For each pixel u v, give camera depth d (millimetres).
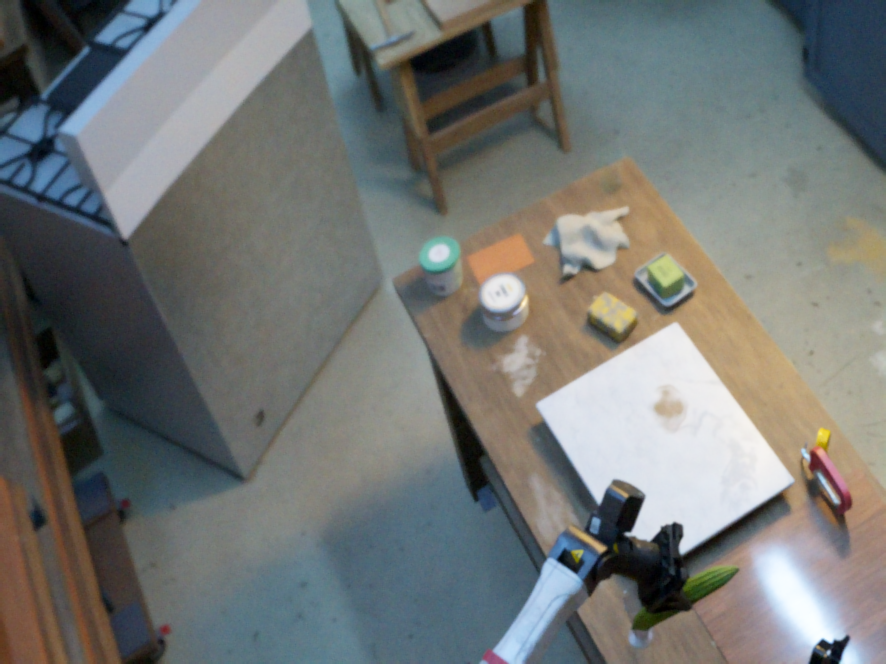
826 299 3433
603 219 2510
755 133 3758
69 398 3216
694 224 3564
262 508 3099
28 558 2045
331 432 3210
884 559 2168
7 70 2850
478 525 3077
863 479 2245
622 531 1651
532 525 2194
